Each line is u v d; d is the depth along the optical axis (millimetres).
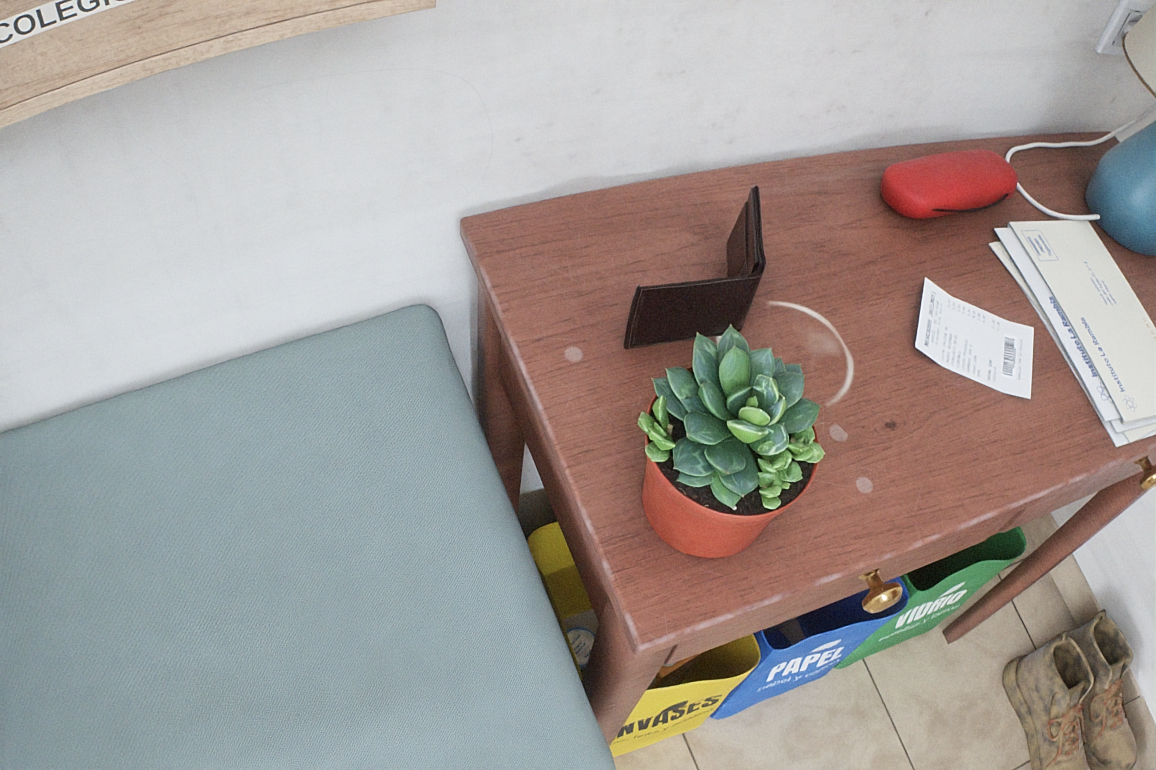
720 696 1210
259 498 693
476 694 626
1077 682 1350
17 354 630
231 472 698
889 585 666
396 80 573
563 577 1300
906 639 1461
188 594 649
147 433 696
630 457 612
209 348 733
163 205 580
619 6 581
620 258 692
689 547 572
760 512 513
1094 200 785
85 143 502
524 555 680
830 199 752
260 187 607
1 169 483
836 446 634
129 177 544
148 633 629
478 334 815
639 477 606
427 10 530
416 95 592
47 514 654
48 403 696
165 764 573
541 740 618
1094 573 1460
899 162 790
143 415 700
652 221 714
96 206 551
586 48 608
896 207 737
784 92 716
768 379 493
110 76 399
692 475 511
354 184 644
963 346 691
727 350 522
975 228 762
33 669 592
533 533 1142
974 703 1445
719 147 755
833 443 635
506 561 673
